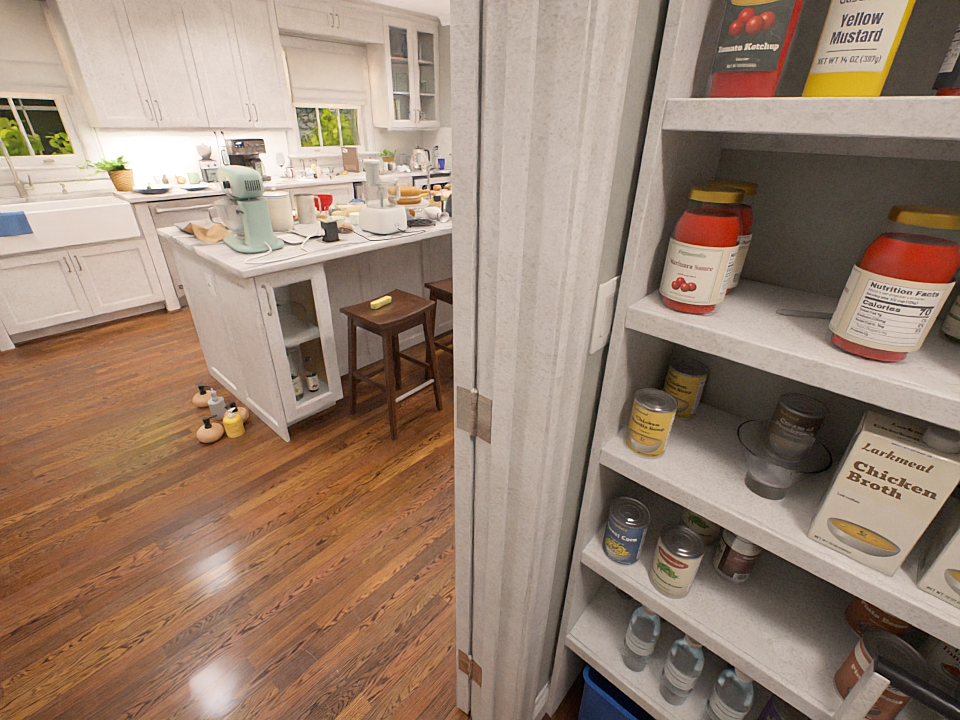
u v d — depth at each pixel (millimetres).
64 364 2930
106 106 3239
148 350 3123
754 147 710
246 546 1730
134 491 1968
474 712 1213
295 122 4570
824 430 798
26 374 2811
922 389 474
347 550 1723
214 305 2310
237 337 2263
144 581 1593
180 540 1748
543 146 507
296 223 2621
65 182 3433
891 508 550
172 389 2693
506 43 494
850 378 512
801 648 759
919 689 574
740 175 752
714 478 733
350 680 1328
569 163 493
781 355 551
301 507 1907
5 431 2314
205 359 3026
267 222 2024
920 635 782
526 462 714
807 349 553
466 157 581
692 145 651
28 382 2730
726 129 510
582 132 477
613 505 889
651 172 580
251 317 2030
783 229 738
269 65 3924
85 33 3045
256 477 2058
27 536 1750
